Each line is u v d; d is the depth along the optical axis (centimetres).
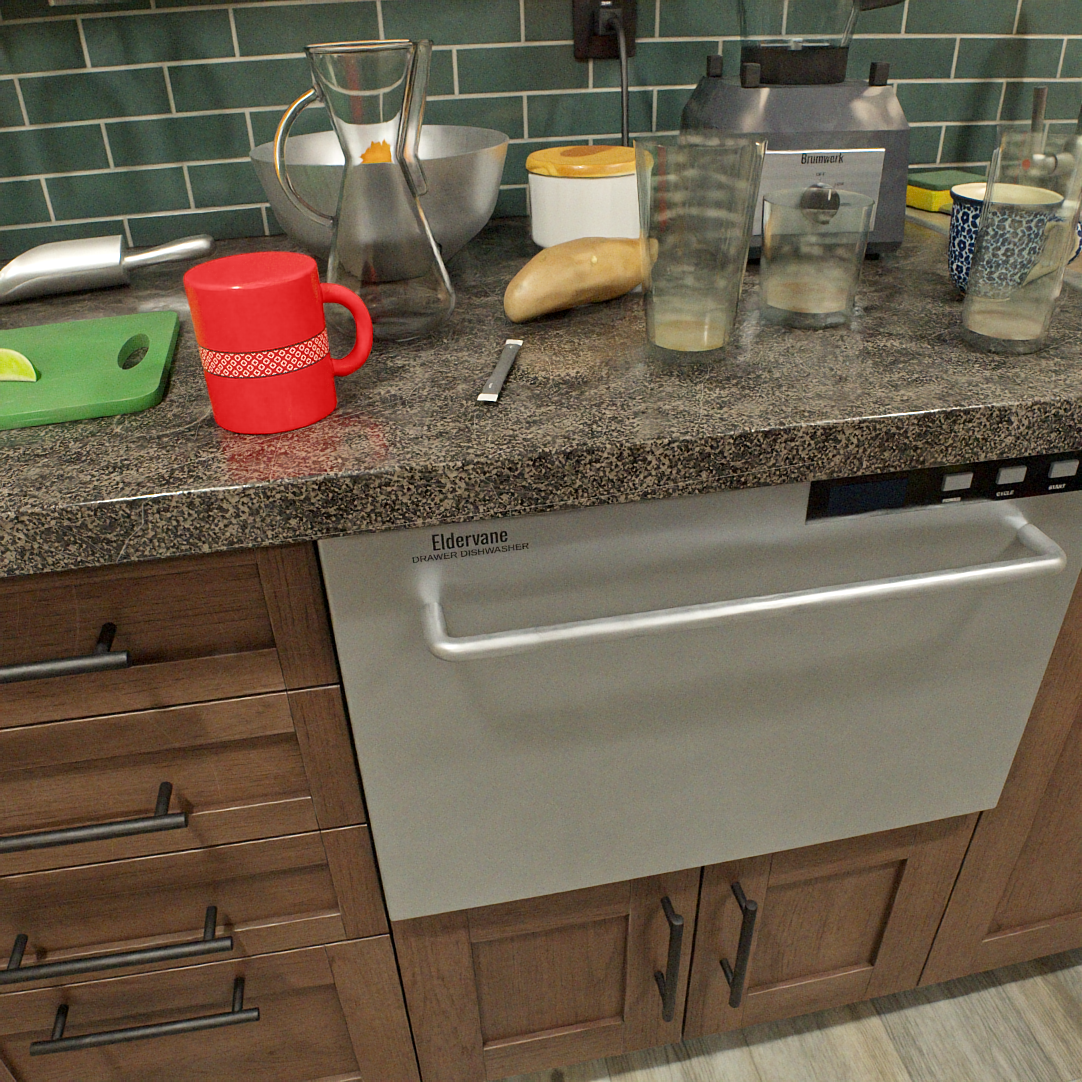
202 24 90.1
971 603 71.6
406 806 71.4
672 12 97.9
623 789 75.1
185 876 73.7
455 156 75.3
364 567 59.1
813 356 65.3
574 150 89.6
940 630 72.5
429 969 86.5
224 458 53.6
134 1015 83.4
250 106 95.0
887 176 82.6
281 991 85.4
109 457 54.2
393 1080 96.0
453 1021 92.0
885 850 90.6
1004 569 63.4
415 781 70.1
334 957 82.9
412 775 69.7
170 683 63.4
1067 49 107.8
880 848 90.3
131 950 77.4
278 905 78.8
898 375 61.9
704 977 96.6
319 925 80.1
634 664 68.0
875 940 101.1
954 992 118.2
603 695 69.1
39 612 59.4
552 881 79.7
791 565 65.9
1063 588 72.8
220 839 72.3
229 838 72.4
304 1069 93.2
